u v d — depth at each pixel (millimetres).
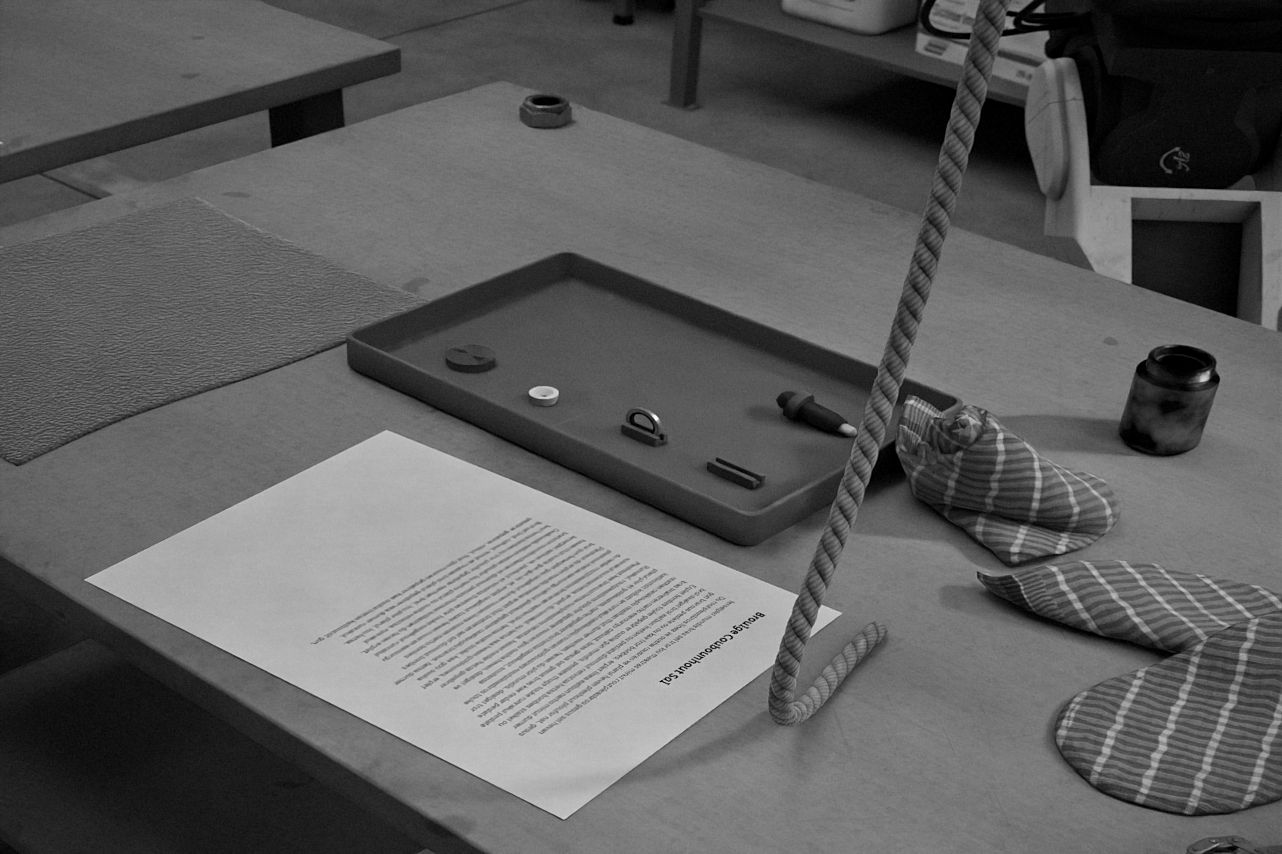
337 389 976
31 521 863
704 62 3442
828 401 975
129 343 1010
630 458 920
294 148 1252
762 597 829
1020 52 2834
